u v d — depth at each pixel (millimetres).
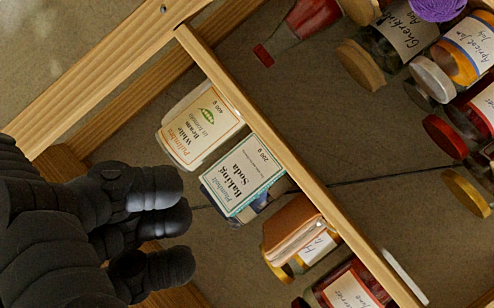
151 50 506
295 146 818
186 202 161
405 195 816
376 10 598
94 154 838
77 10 818
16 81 834
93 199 127
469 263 819
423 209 816
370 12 596
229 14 754
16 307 79
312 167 820
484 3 546
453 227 816
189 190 834
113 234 144
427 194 813
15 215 88
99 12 817
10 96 837
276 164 552
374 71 647
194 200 835
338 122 811
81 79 504
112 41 499
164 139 567
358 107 807
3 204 89
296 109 813
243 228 835
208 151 575
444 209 814
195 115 562
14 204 88
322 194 501
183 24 494
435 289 826
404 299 505
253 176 556
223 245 839
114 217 136
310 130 815
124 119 777
